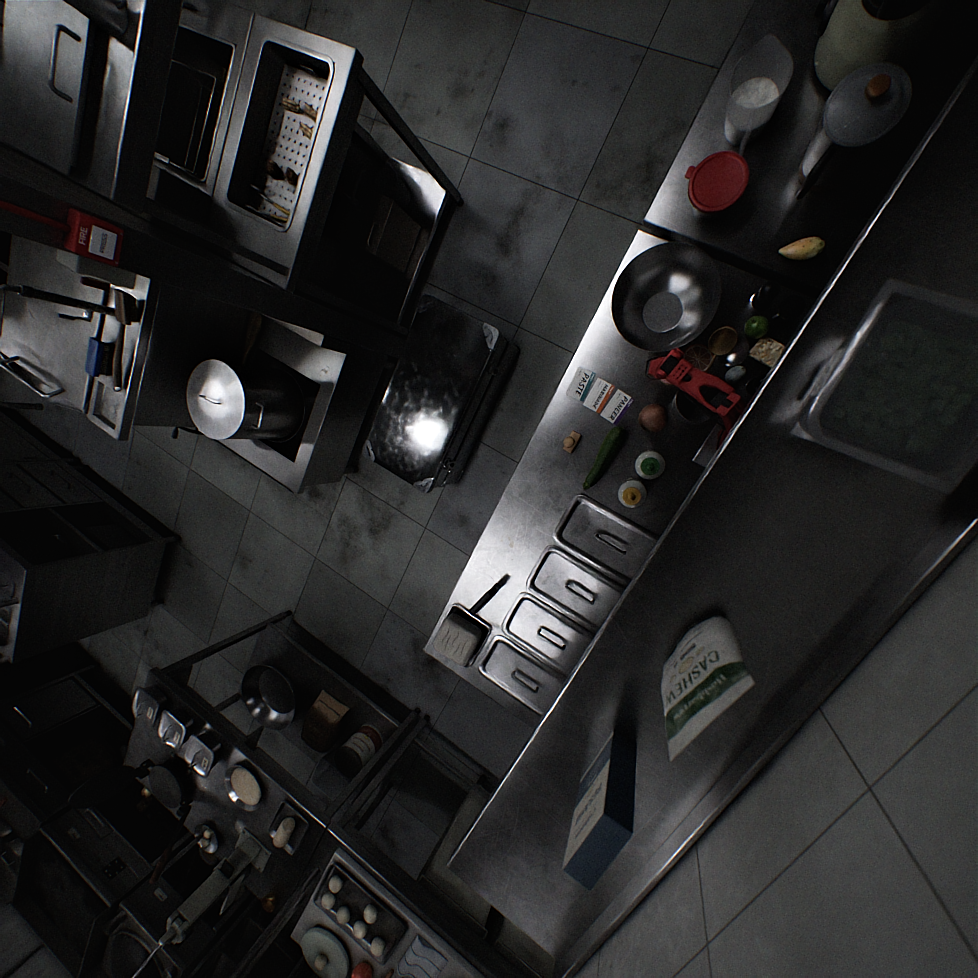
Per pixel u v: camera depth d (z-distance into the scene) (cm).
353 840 182.4
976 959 30.1
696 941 55.2
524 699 141.4
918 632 50.0
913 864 37.1
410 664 260.0
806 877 45.8
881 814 42.1
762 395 58.2
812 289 101.8
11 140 104.4
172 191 143.3
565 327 201.6
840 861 43.3
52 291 180.2
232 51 141.9
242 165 150.2
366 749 235.0
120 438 182.6
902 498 54.8
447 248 214.7
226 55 152.0
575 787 76.3
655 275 108.7
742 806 61.4
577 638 132.3
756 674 63.6
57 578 246.7
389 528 250.6
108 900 251.6
